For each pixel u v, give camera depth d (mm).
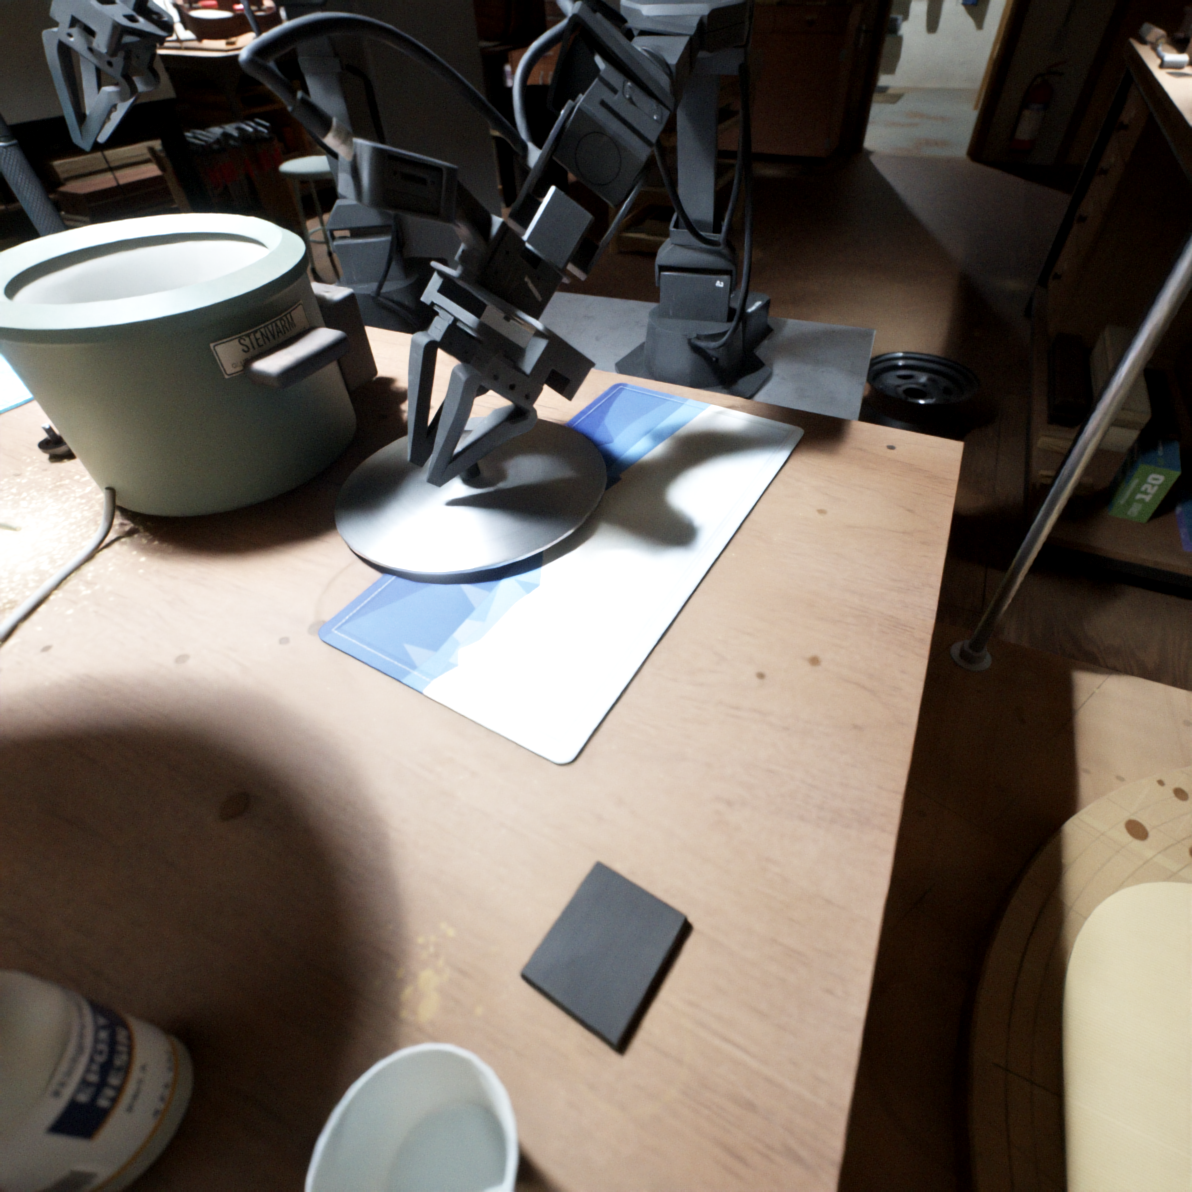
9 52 1469
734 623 356
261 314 374
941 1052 364
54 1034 163
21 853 272
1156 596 1608
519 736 305
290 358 369
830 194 4276
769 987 231
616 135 349
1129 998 358
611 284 3189
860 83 4828
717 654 341
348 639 351
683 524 414
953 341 2661
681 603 365
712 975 234
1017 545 1648
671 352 846
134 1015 229
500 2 3432
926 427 1989
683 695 323
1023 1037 348
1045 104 4390
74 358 342
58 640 358
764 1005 227
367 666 340
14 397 554
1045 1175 310
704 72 570
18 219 3422
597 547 400
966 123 5825
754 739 304
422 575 386
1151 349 365
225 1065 218
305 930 248
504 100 3868
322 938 246
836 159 4973
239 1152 202
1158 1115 323
